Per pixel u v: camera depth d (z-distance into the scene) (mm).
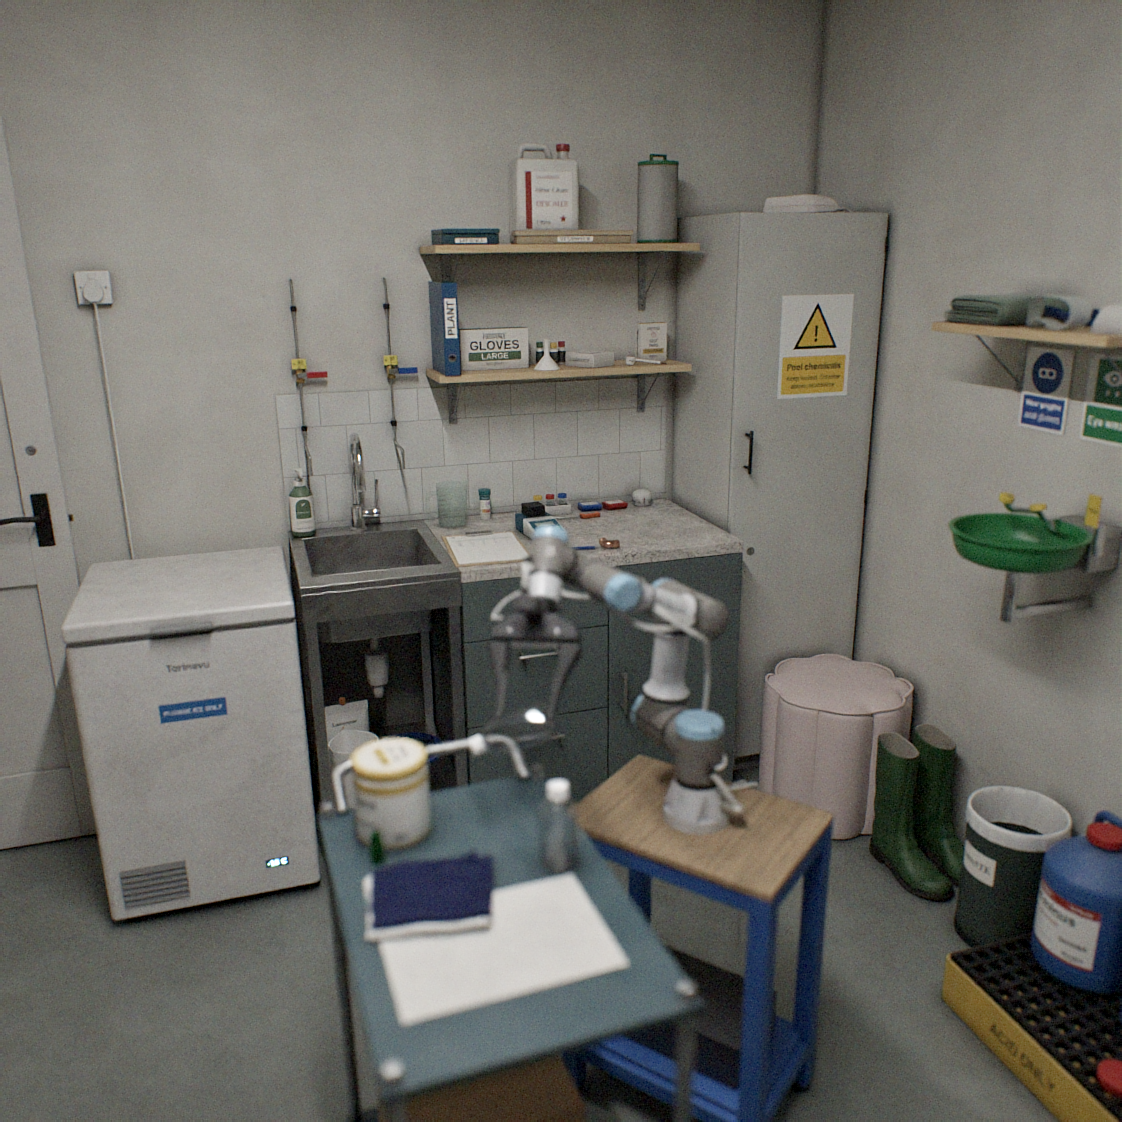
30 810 2947
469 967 1286
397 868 1476
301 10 2681
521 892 1437
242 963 2473
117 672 2410
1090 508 2124
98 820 2501
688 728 1803
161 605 2470
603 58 2958
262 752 2582
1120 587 2268
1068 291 2324
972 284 2623
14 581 2755
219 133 2703
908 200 2835
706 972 2062
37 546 2748
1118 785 2331
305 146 2777
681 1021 1229
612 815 1901
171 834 2568
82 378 2768
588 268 3122
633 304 3201
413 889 1426
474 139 2910
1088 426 2304
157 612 2421
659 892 2729
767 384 2935
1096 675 2360
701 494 3202
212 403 2892
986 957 2295
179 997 2361
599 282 3146
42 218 2632
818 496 3100
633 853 1811
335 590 2562
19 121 2556
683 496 3339
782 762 2981
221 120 2696
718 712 3043
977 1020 2205
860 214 2874
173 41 2610
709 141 3127
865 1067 2134
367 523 3130
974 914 2474
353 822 1621
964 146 2600
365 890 1446
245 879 2668
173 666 2448
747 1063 1780
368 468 3082
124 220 2691
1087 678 2387
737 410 2929
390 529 3069
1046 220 2365
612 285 3162
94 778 2466
